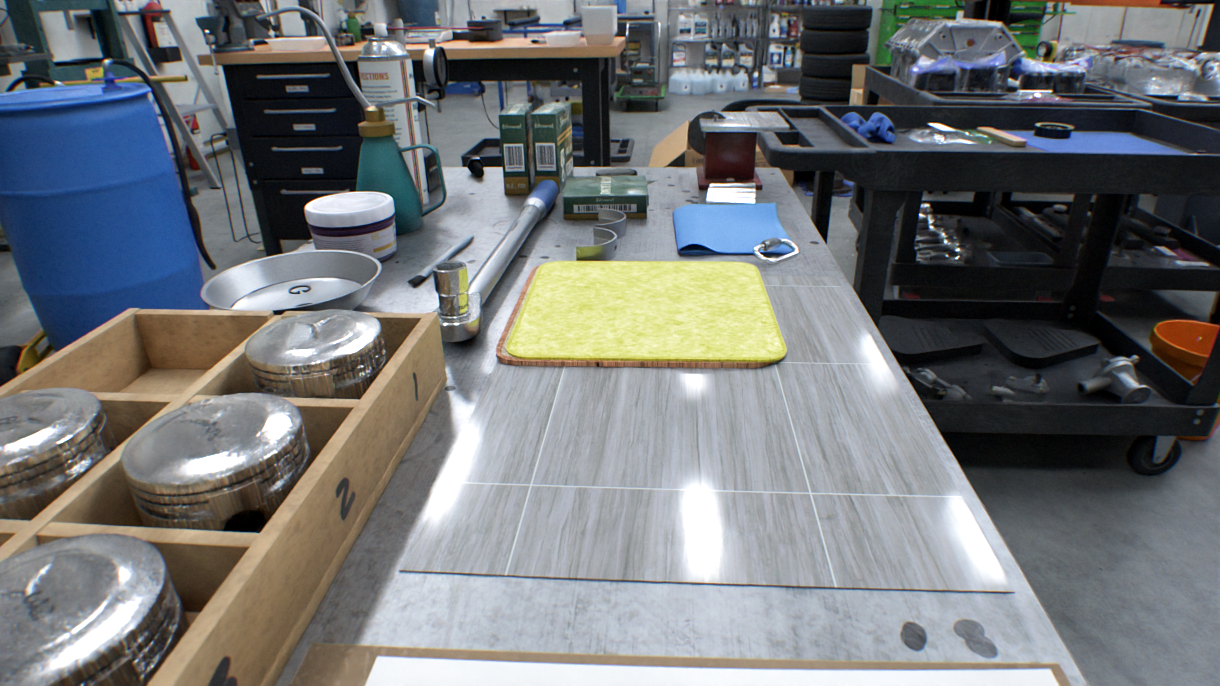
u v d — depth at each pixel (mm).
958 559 352
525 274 723
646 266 719
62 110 2003
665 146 5248
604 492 405
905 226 2531
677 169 1140
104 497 342
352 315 472
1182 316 2723
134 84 2351
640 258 761
